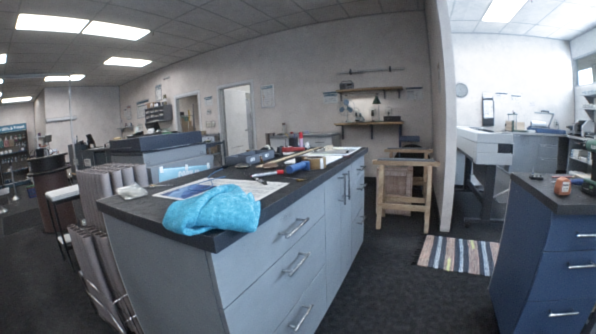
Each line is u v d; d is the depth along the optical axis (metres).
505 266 1.046
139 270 0.724
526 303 0.719
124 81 7.109
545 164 3.641
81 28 2.789
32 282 1.332
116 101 7.566
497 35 4.058
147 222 0.604
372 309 1.403
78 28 2.748
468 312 1.210
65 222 2.550
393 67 4.000
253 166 1.344
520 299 0.781
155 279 0.681
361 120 4.157
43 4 1.744
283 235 0.793
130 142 1.428
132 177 1.149
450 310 1.267
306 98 4.769
